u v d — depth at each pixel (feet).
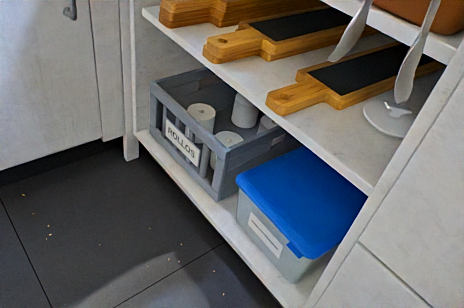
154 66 3.057
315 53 2.547
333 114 2.019
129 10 2.688
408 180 1.344
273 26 2.446
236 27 2.661
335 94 2.048
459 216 1.242
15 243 2.827
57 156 3.357
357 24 1.228
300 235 2.248
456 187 1.217
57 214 3.072
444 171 1.230
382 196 1.531
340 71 2.265
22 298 2.540
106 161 3.594
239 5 2.535
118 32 2.749
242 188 2.477
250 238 2.714
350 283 1.766
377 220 1.514
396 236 1.468
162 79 3.057
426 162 1.268
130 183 3.437
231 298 2.767
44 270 2.707
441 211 1.286
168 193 3.418
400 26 1.306
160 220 3.184
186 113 2.768
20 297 2.543
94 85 2.889
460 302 1.348
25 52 2.415
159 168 3.633
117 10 2.641
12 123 2.653
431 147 1.236
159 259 2.912
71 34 2.534
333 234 2.298
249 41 2.220
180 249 3.006
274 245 2.447
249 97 2.078
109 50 2.792
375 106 2.058
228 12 2.534
